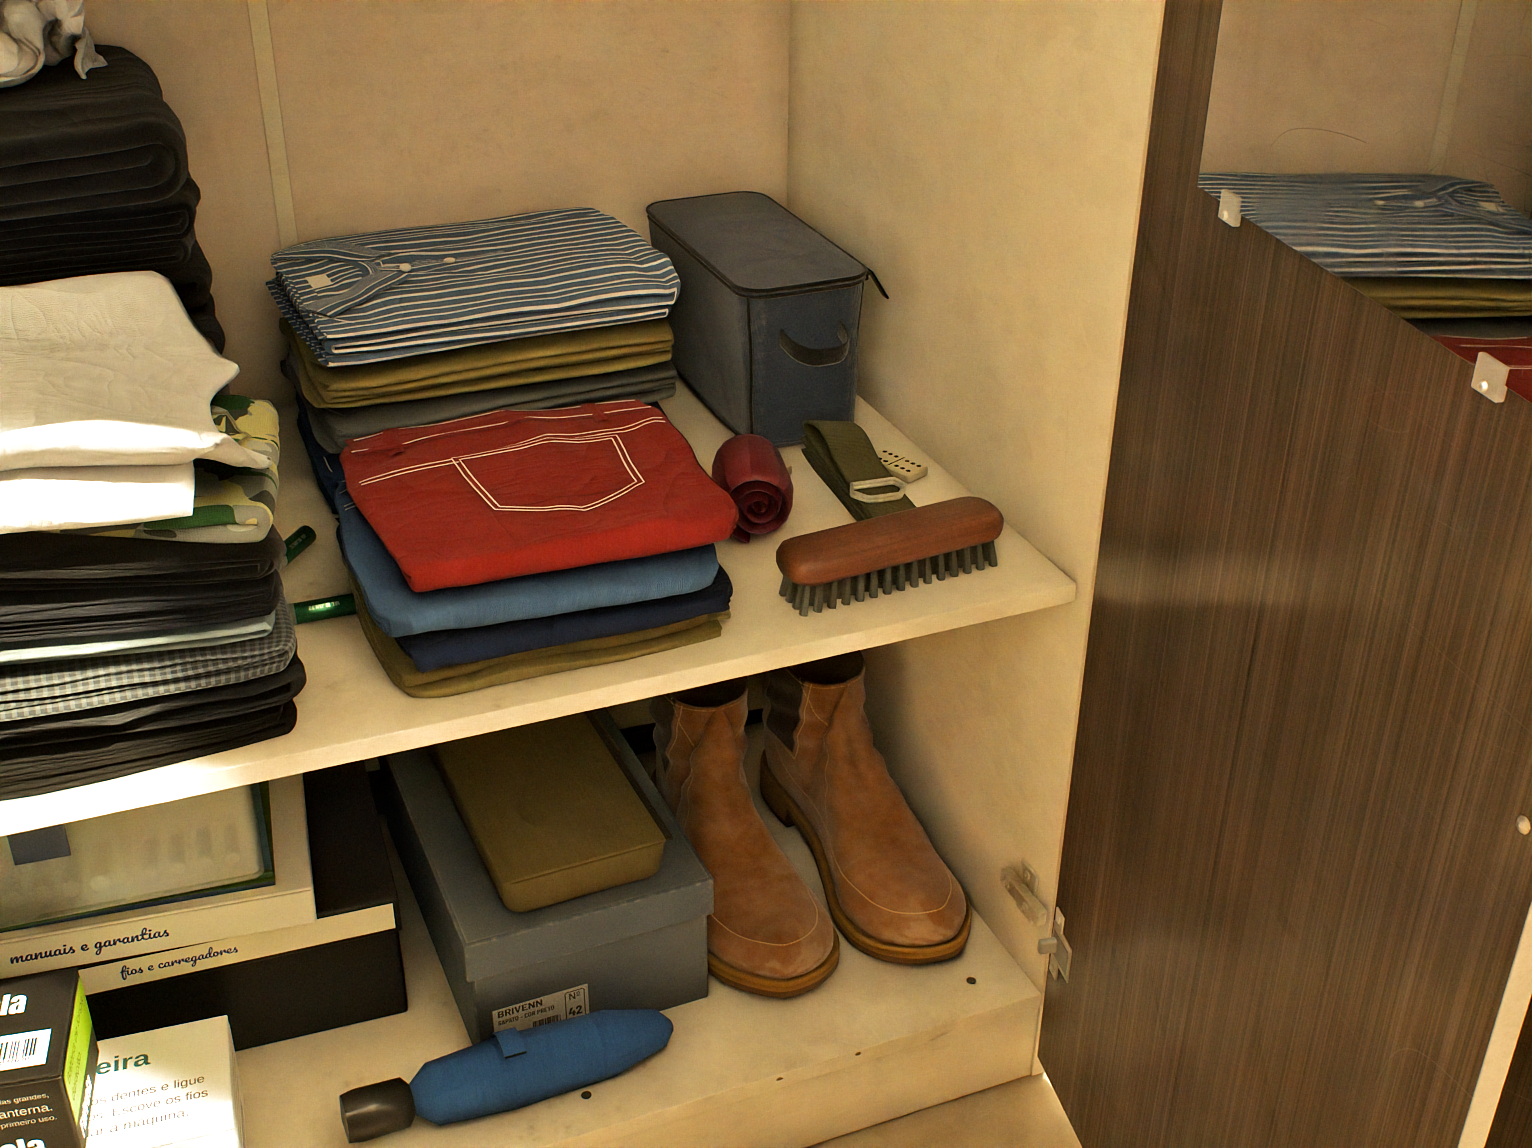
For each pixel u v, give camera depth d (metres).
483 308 1.221
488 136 1.403
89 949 1.192
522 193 1.437
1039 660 1.251
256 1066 1.273
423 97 1.368
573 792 1.309
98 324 1.065
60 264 1.092
